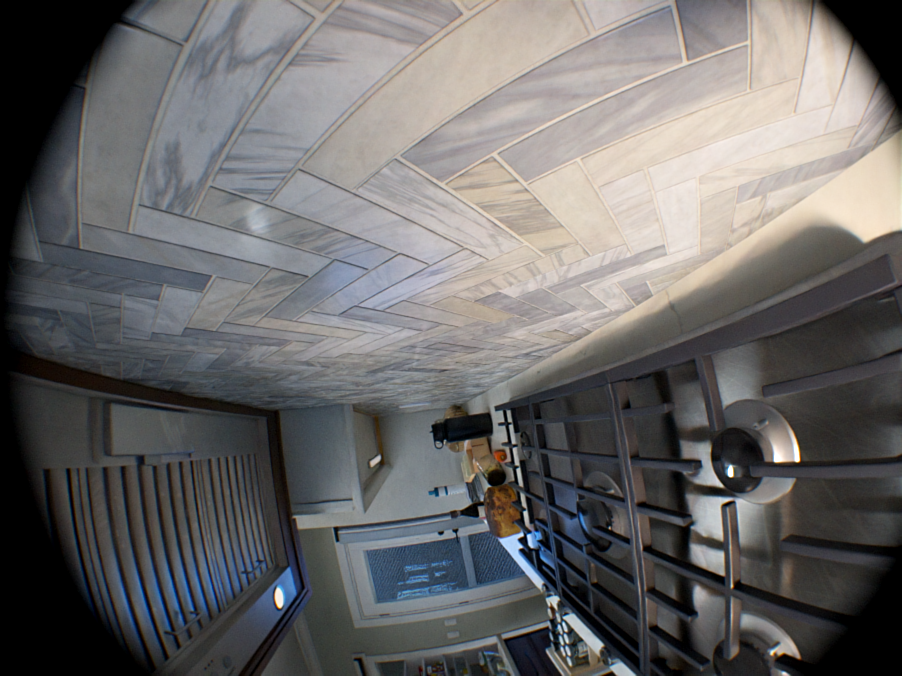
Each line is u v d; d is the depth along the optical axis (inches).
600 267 9.80
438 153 4.52
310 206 5.03
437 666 152.29
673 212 6.98
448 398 50.53
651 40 2.85
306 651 90.03
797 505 6.91
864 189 4.71
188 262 5.47
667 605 10.23
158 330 8.10
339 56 2.72
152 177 3.26
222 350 11.21
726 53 2.87
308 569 102.51
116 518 10.49
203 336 9.40
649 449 14.46
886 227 4.37
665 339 13.44
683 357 9.98
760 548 8.00
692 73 3.27
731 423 9.67
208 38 1.98
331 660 92.12
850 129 3.71
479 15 2.56
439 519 72.80
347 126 3.69
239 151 3.51
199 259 5.50
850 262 5.39
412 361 18.91
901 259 4.00
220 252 5.51
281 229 5.43
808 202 6.42
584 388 16.90
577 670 32.28
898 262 3.70
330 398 30.02
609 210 6.76
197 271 5.87
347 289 8.45
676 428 12.64
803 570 6.19
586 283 11.03
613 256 9.08
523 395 32.21
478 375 29.51
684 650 8.94
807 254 6.79
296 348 12.70
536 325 15.48
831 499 5.82
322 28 2.36
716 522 10.17
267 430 31.96
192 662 10.42
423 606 106.26
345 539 67.47
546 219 6.80
